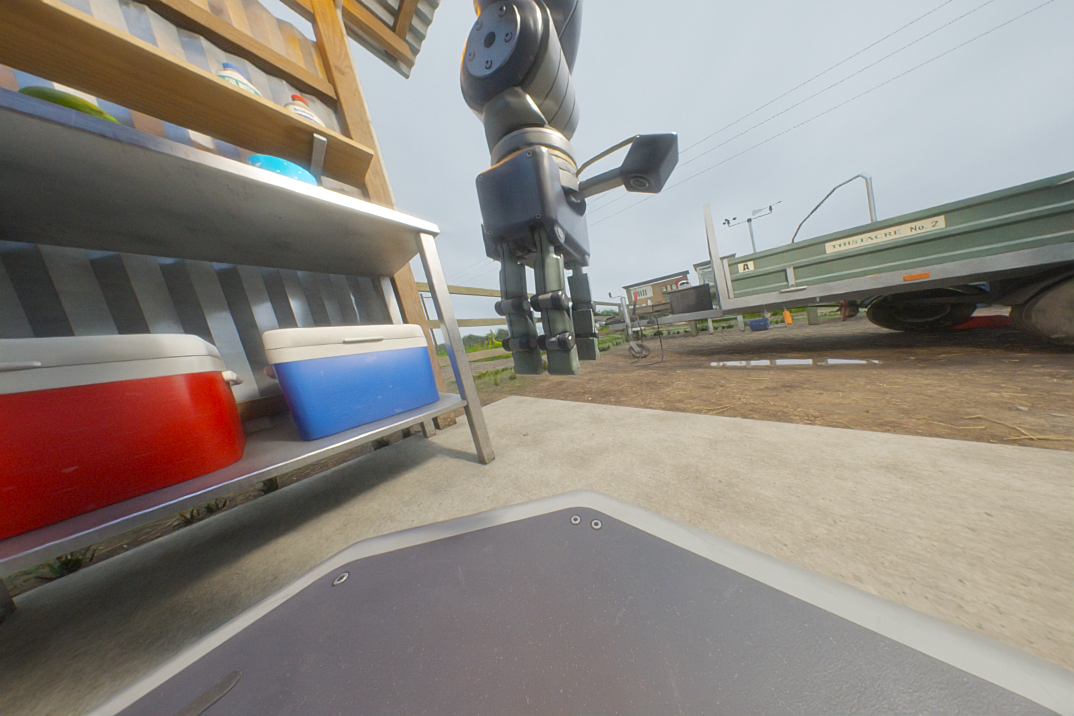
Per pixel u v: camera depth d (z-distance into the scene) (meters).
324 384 0.434
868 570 0.255
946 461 0.393
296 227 0.466
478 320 1.785
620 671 0.085
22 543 0.224
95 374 0.278
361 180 0.789
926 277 0.882
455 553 0.145
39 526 0.246
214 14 0.655
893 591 0.235
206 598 0.332
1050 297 0.778
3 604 0.344
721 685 0.079
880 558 0.265
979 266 0.815
